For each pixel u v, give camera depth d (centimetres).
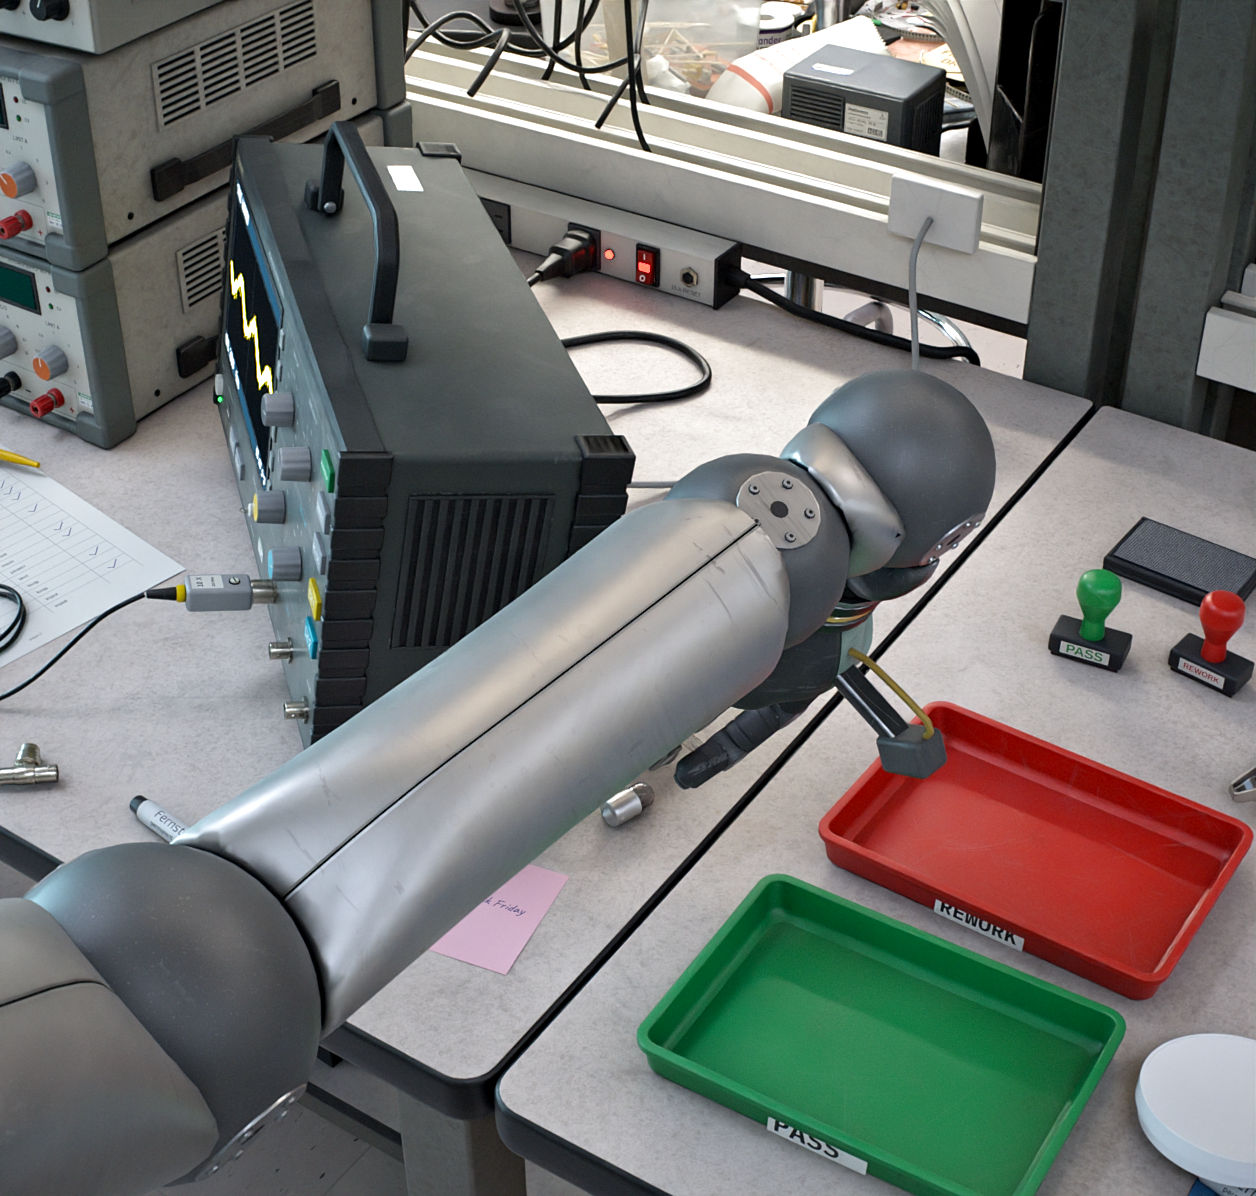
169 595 109.3
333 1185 181.2
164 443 135.5
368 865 57.2
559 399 100.8
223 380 130.5
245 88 135.1
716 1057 90.3
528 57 168.5
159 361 136.9
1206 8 121.7
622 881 100.4
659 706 64.2
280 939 54.1
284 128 138.8
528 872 100.8
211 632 117.6
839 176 154.4
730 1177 84.9
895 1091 88.5
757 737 91.7
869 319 283.7
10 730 109.9
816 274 174.4
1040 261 137.9
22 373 137.1
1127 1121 87.2
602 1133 87.0
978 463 73.0
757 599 67.0
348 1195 180.2
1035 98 153.7
